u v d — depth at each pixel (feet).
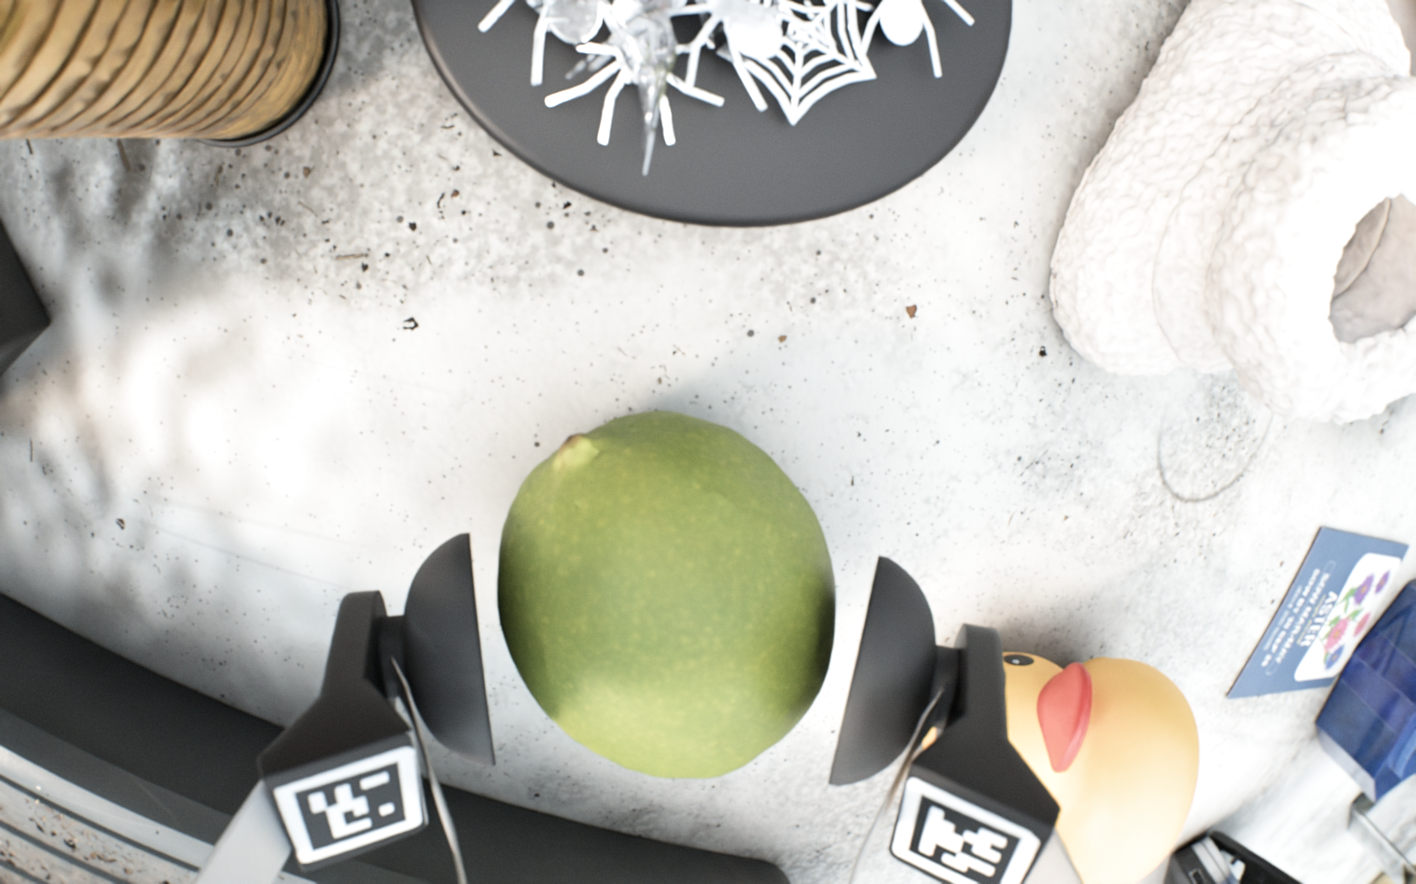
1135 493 0.567
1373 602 0.748
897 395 0.490
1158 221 0.365
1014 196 0.439
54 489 0.416
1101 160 0.413
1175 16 0.391
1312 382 0.296
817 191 0.341
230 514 0.450
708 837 0.668
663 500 0.333
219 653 0.497
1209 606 0.659
